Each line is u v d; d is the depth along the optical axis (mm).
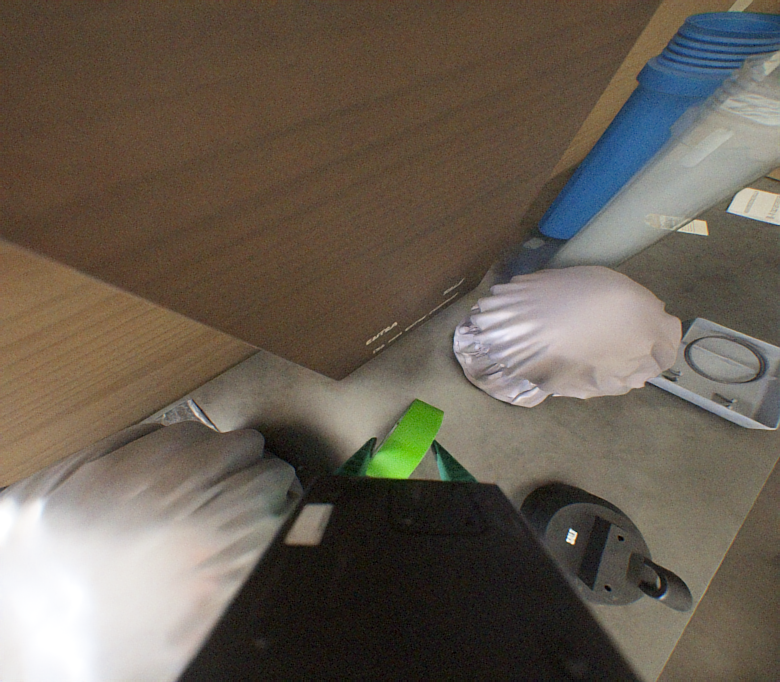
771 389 307
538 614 56
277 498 168
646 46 372
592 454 286
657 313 205
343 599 58
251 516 150
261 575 63
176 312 91
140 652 107
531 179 196
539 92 119
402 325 308
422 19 66
